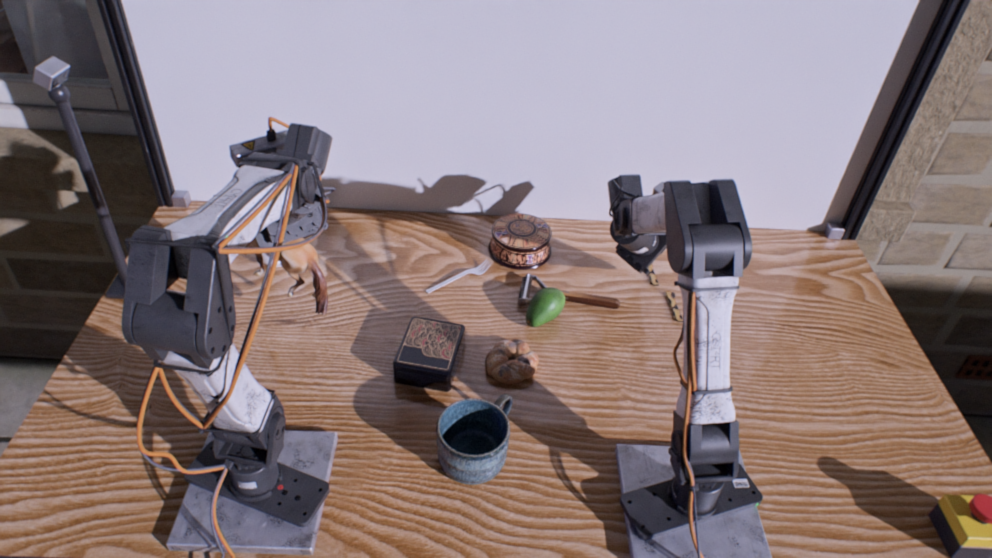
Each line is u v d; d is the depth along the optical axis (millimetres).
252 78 1388
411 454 1104
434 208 1577
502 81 1385
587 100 1408
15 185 1749
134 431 1111
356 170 1517
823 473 1117
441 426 1066
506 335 1308
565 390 1216
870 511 1071
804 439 1164
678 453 975
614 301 1363
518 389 1212
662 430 1163
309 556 973
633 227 1142
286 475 1034
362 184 1539
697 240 917
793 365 1288
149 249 720
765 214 1577
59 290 2033
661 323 1352
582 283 1428
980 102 1580
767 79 1376
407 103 1417
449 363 1187
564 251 1503
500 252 1447
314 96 1410
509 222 1474
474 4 1291
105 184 1737
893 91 1390
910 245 1832
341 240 1493
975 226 1790
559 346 1293
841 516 1062
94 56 2488
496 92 1399
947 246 1832
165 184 1510
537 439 1137
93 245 1922
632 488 1058
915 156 1661
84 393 1161
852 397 1238
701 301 930
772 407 1212
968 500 1031
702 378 947
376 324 1312
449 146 1477
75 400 1150
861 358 1310
